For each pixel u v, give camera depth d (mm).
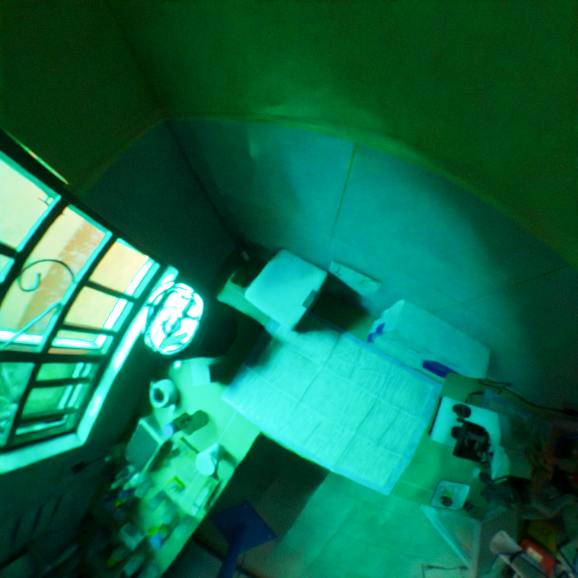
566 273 134
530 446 411
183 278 675
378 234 347
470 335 433
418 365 566
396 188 238
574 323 161
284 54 144
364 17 85
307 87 174
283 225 520
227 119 264
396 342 503
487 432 375
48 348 303
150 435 539
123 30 134
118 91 204
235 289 829
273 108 223
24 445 228
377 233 347
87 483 421
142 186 364
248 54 155
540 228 131
